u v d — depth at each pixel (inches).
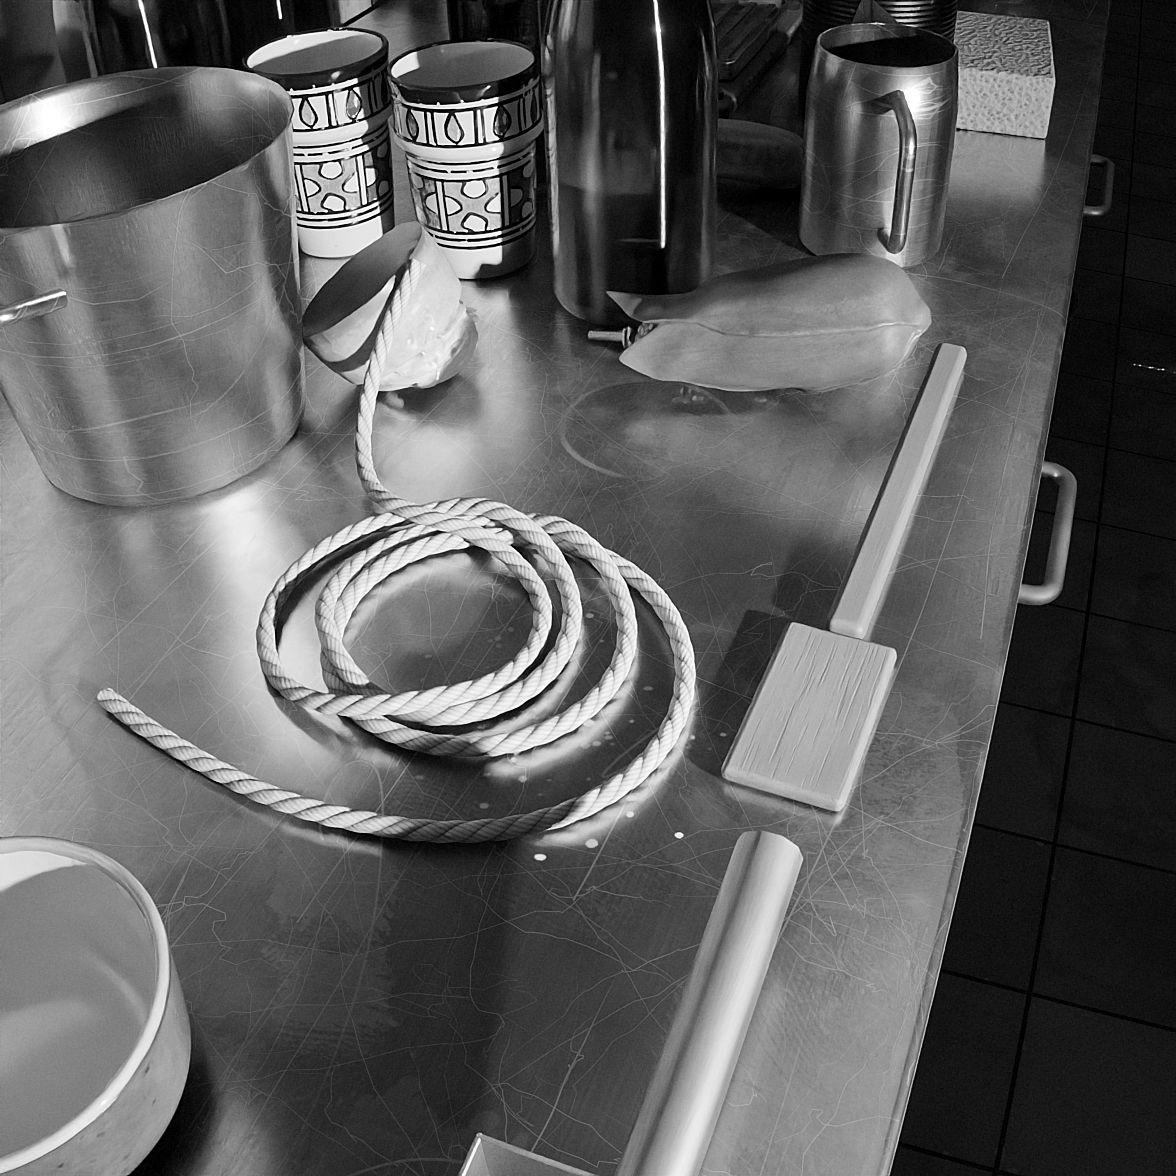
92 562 20.88
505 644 19.22
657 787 17.10
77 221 17.53
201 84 22.45
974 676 18.48
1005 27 35.60
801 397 24.03
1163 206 105.47
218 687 18.65
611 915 15.58
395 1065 14.07
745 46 37.74
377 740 17.83
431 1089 13.84
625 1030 14.38
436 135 25.23
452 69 27.13
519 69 26.68
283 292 21.29
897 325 21.65
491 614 19.73
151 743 17.82
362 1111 13.64
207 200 18.54
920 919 15.39
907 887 15.76
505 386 24.53
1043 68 32.93
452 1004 14.67
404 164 32.74
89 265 18.16
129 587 20.38
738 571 20.35
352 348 22.72
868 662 18.38
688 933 15.36
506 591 20.12
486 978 14.94
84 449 20.86
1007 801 58.07
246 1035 14.35
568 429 23.40
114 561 20.89
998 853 55.87
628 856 16.25
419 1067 14.05
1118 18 146.22
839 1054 14.06
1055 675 64.04
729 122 30.39
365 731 17.96
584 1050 14.20
